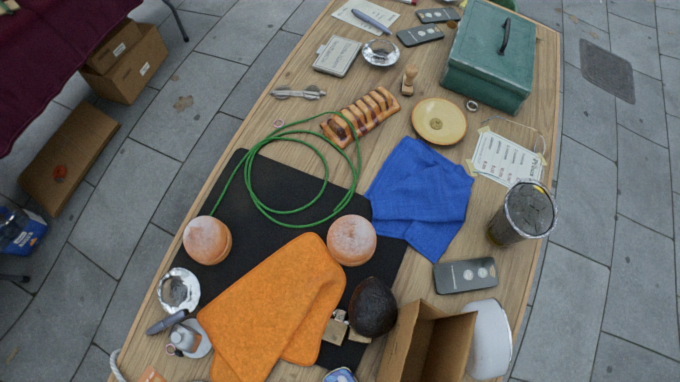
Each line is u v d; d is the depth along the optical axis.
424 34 0.771
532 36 0.678
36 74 0.919
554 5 2.015
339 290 0.548
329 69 0.712
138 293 1.240
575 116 1.611
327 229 0.590
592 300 1.235
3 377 1.081
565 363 1.137
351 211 0.603
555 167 1.484
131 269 1.277
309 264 0.564
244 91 1.621
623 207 1.407
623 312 1.207
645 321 1.188
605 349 1.148
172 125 1.547
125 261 1.289
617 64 1.809
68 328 1.159
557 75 0.751
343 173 0.634
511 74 0.625
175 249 0.575
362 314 0.471
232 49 1.736
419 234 0.579
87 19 1.017
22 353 1.113
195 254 0.526
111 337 1.160
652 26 1.995
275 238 0.582
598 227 1.367
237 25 1.814
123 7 1.141
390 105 0.674
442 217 0.581
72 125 1.511
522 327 1.208
